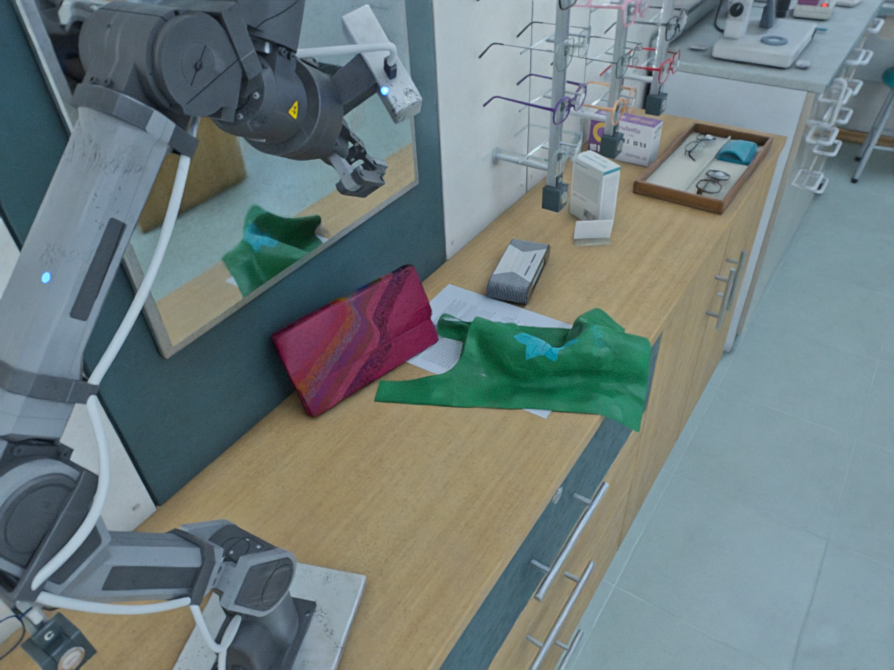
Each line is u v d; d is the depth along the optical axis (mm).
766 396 2100
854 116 3378
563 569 1137
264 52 463
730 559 1678
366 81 545
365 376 1010
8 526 363
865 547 1688
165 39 372
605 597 1616
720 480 1863
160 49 373
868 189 3063
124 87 378
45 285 374
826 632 1529
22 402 370
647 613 1581
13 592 373
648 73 1925
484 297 1183
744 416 2040
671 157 1557
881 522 1740
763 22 1884
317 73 524
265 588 609
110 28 385
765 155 1550
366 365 1007
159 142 398
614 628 1557
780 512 1776
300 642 703
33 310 373
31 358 371
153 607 487
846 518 1754
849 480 1845
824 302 2447
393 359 1036
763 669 1473
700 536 1732
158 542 523
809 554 1680
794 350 2257
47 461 383
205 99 407
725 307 1483
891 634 1519
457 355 1069
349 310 978
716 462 1911
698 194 1371
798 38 1809
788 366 2199
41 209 389
